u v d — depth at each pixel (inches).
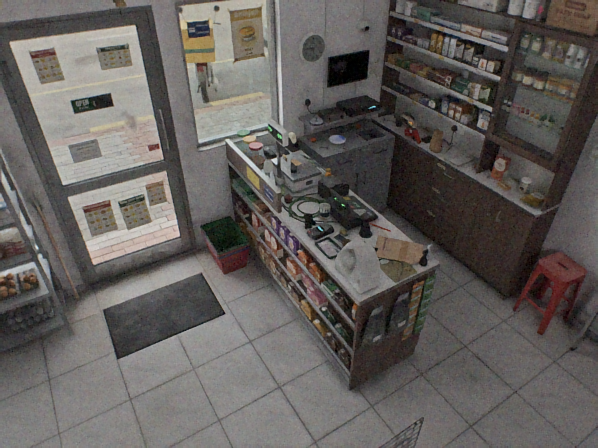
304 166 134.05
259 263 155.78
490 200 135.75
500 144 129.12
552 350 128.94
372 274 98.13
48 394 117.07
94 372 122.62
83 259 142.85
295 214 122.50
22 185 120.10
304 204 127.01
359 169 161.26
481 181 137.32
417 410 114.09
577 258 128.94
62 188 127.49
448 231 156.46
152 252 155.55
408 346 123.40
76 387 118.84
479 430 109.77
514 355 127.59
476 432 109.36
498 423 111.20
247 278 152.66
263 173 133.94
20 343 125.17
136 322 136.67
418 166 159.62
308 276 118.76
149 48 120.21
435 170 152.66
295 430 109.80
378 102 160.16
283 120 154.17
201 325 136.18
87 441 107.12
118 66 119.14
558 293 124.35
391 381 120.87
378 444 107.03
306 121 153.53
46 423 110.63
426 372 123.13
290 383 120.32
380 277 103.35
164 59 122.62
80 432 108.90
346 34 149.32
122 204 140.87
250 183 135.90
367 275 97.74
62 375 121.74
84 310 140.69
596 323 129.90
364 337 102.61
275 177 134.18
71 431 109.07
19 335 126.32
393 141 162.94
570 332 134.20
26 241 110.83
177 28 120.16
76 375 121.79
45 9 102.49
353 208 120.90
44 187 124.63
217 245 161.85
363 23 148.77
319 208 119.30
